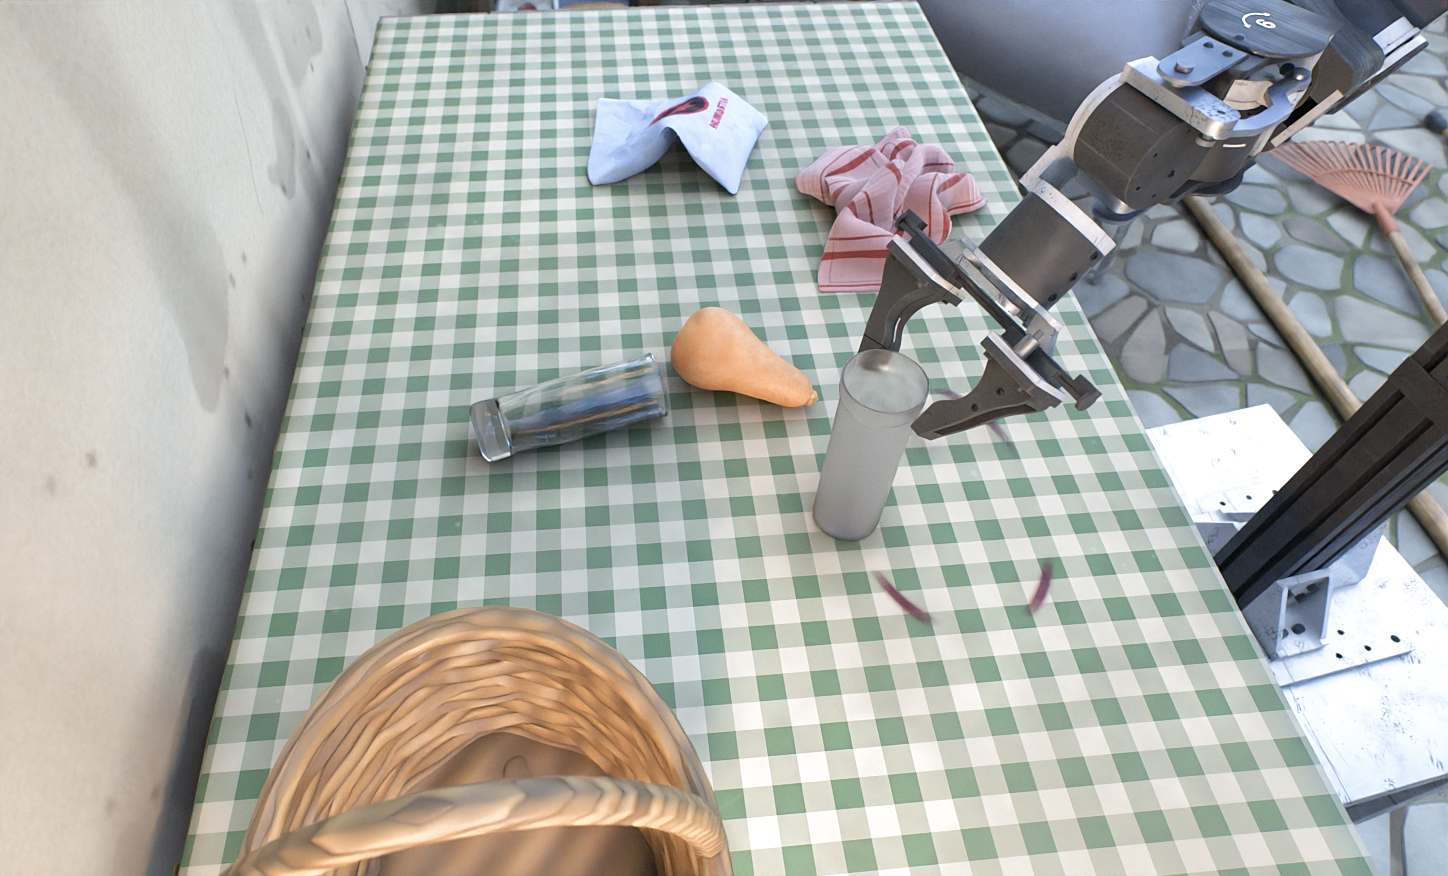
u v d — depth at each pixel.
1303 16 0.477
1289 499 0.825
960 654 0.586
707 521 0.648
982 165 0.922
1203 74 0.436
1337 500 0.775
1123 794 0.532
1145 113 0.450
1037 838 0.516
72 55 0.519
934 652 0.587
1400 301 1.918
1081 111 0.475
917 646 0.589
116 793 0.516
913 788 0.533
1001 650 0.588
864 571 0.624
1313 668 0.870
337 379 0.727
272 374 0.793
